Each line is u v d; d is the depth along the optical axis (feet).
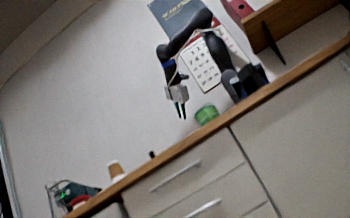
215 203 3.308
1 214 7.291
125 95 6.480
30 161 7.236
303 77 3.332
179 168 3.712
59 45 7.745
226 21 5.906
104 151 6.390
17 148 7.541
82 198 4.388
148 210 3.757
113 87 6.658
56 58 7.666
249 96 3.481
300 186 3.120
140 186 3.868
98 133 6.551
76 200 4.373
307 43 5.152
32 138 7.373
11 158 7.566
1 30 8.243
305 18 5.078
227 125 3.627
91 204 4.024
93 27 7.368
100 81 6.849
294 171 3.178
